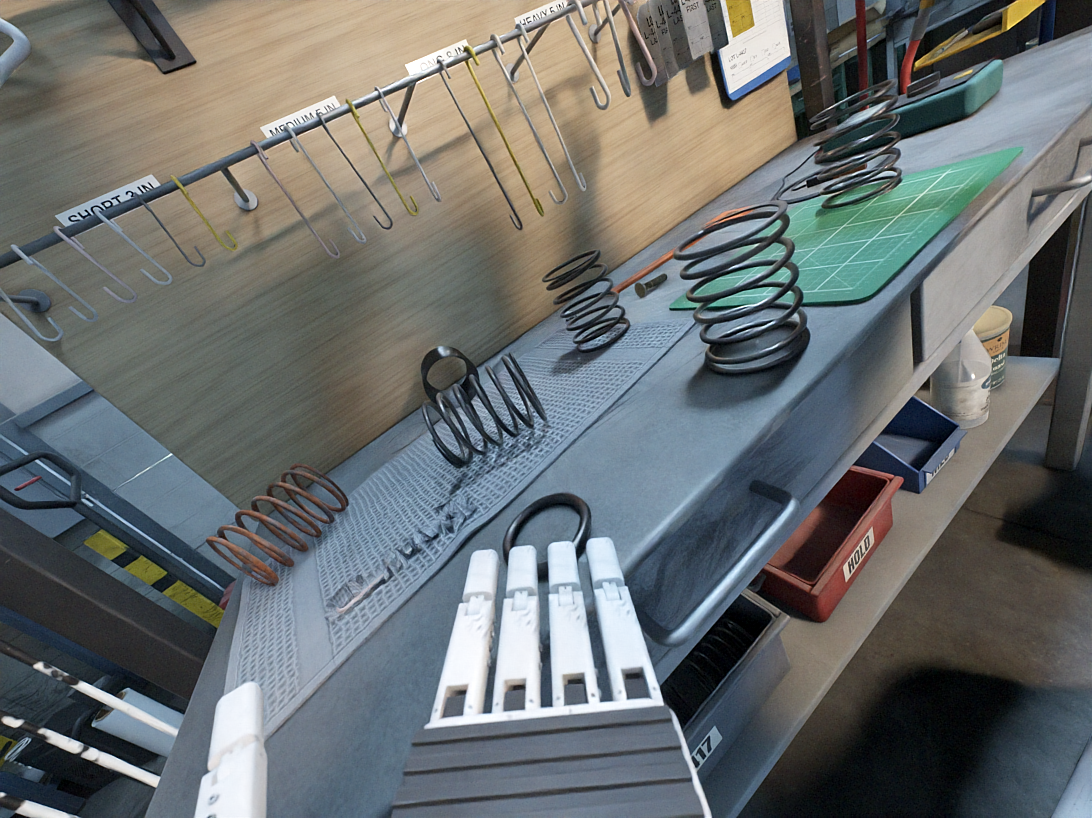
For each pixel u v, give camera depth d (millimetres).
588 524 254
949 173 416
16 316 447
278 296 556
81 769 1593
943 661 771
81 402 1795
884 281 316
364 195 578
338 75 534
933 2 728
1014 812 605
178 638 357
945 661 770
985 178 371
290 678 279
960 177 396
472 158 636
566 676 132
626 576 224
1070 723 644
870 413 381
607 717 106
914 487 752
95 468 1866
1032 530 867
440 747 105
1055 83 484
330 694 253
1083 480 895
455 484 392
